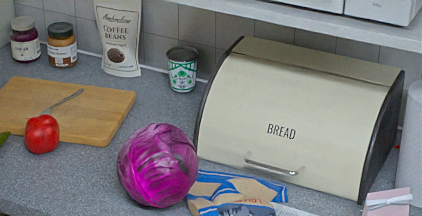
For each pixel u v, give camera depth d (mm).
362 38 1450
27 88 2061
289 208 1708
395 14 1418
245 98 1797
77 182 1775
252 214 1654
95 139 1879
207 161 1846
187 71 2056
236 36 2040
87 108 1985
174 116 2002
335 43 1935
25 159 1844
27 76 2157
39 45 2222
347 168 1708
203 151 1835
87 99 2020
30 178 1785
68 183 1772
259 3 1530
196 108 2034
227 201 1688
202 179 1784
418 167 1674
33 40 2189
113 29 2097
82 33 2242
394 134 1882
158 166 1607
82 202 1717
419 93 1644
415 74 1887
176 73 2060
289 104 1766
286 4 1528
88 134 1891
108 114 1964
